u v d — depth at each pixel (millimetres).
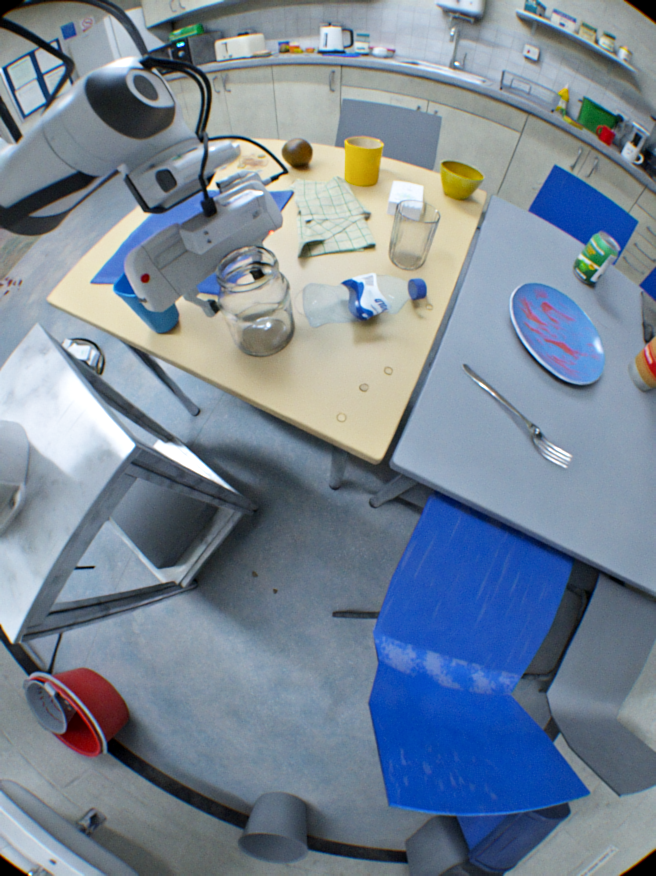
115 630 889
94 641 865
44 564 282
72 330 1329
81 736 574
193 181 221
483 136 985
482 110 850
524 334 396
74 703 568
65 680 651
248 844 423
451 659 522
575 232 721
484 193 558
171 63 113
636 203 752
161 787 588
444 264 459
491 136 962
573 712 419
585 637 493
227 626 920
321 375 389
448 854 340
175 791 602
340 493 1067
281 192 524
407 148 788
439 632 541
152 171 189
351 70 889
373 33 818
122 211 1708
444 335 411
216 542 882
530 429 355
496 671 500
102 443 333
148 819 388
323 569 987
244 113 1317
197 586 962
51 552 288
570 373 379
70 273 482
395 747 269
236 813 610
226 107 1285
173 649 882
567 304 424
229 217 239
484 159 1105
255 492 1068
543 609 528
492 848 263
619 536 314
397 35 789
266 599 953
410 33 747
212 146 186
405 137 754
